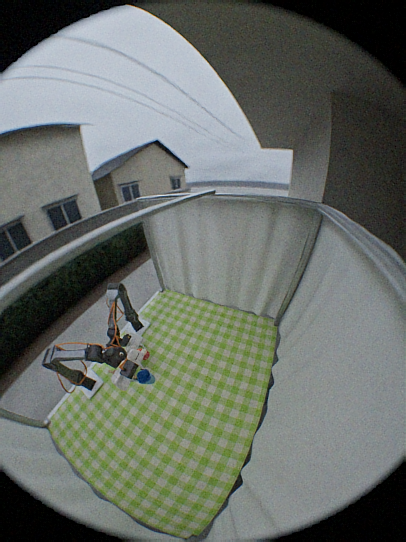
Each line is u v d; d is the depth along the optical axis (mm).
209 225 829
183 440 447
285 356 580
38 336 1665
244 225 728
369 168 516
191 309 1157
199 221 832
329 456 84
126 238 3226
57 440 311
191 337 950
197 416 547
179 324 1045
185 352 861
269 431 357
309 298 565
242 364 763
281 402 422
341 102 347
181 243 989
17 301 1343
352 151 527
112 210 3239
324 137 658
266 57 243
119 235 2987
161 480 271
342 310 287
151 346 903
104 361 459
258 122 1213
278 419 366
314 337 396
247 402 581
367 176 557
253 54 241
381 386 91
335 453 79
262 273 859
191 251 1001
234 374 719
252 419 504
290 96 564
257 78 444
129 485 223
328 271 401
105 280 2918
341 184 707
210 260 974
